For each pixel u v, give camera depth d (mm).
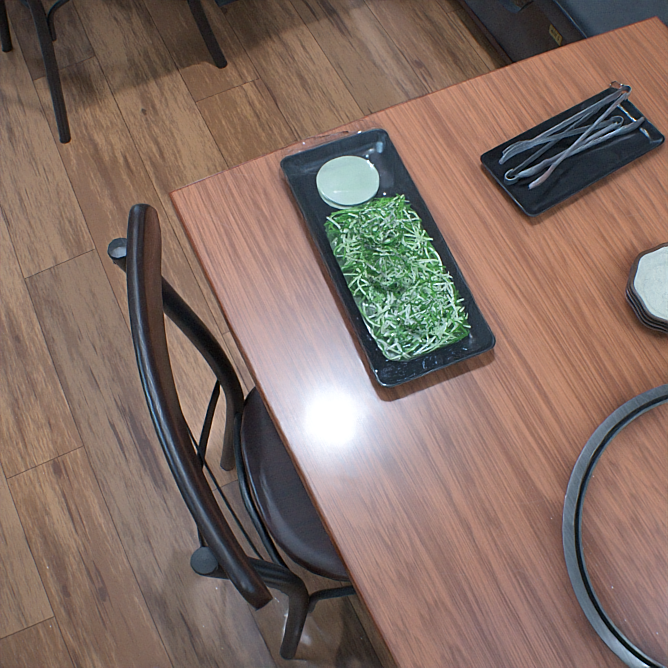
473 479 1048
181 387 1895
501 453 1062
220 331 1951
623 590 990
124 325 1958
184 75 2265
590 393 1094
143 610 1694
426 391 1096
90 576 1721
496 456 1060
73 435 1848
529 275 1165
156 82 2256
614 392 1094
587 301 1149
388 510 1033
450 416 1082
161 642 1667
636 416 1081
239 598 1706
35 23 1859
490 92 1297
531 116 1278
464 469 1054
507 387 1098
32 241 2052
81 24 2354
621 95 1277
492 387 1098
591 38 1349
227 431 1596
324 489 1044
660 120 1279
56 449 1835
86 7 2382
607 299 1150
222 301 1149
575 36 1774
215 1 2379
